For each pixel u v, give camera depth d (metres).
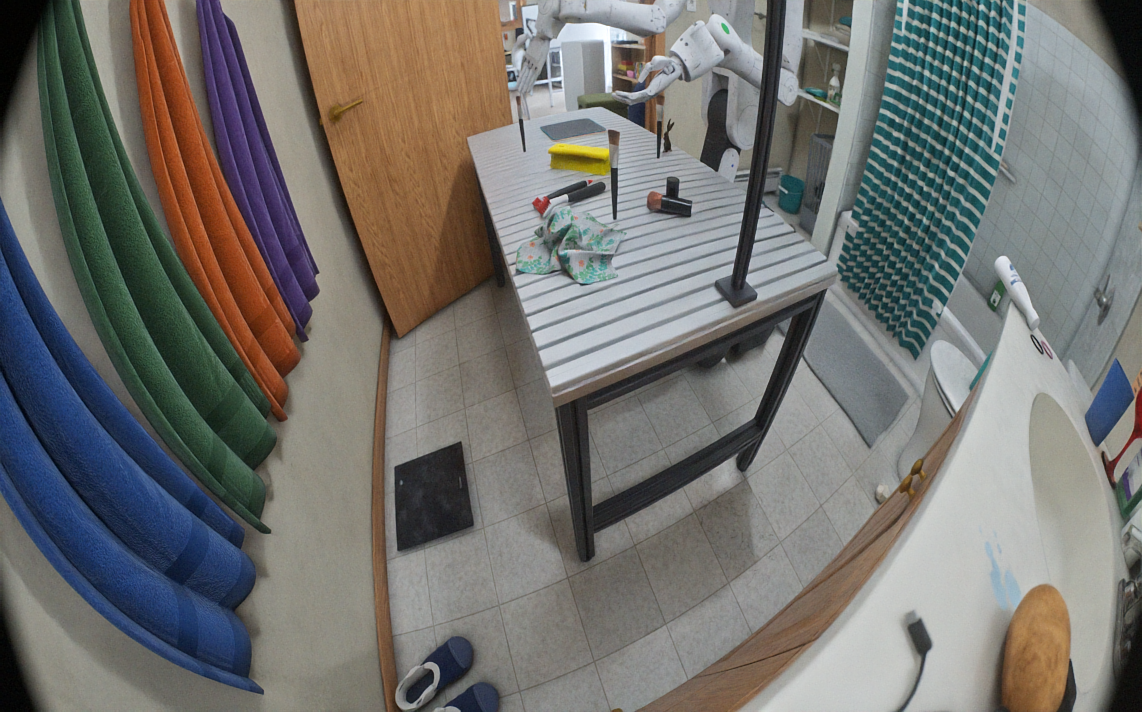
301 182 0.898
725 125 0.972
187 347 0.306
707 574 0.922
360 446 1.083
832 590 0.399
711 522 1.018
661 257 0.644
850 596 0.273
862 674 0.115
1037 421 0.184
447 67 1.201
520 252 0.668
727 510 1.034
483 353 1.564
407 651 0.830
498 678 0.794
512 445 1.262
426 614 0.904
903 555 0.146
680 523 1.031
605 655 0.821
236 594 0.310
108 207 0.126
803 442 1.136
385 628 0.833
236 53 0.386
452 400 1.413
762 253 0.650
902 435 1.059
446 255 1.661
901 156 0.948
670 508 1.066
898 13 0.663
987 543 0.118
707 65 0.618
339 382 1.028
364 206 1.257
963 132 0.588
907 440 1.039
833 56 1.537
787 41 0.636
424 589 0.953
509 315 1.708
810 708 0.114
